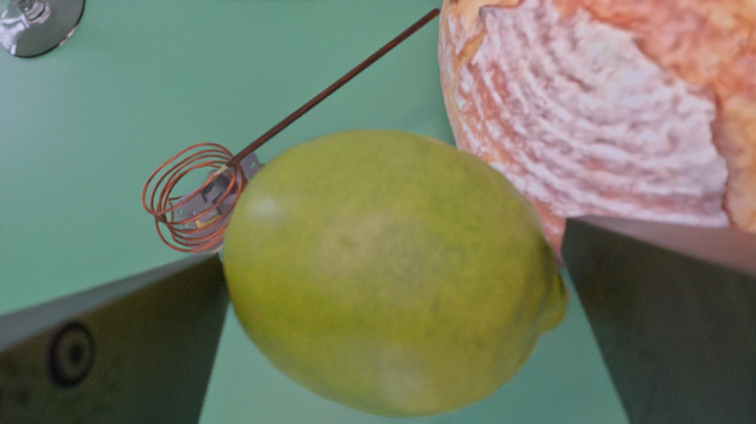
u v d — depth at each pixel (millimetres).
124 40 341
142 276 83
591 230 84
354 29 301
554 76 169
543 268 85
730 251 53
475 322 76
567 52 165
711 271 51
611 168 163
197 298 91
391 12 299
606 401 211
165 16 340
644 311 67
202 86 314
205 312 94
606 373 215
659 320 63
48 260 298
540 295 84
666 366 63
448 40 220
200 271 94
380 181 79
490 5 187
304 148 91
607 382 213
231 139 296
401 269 74
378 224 76
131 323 70
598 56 156
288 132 289
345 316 75
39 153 326
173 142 305
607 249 78
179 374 82
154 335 76
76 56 347
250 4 326
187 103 312
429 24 291
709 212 151
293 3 318
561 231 188
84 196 307
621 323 75
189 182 293
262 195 87
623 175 161
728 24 141
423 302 74
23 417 50
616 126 157
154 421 73
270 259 81
